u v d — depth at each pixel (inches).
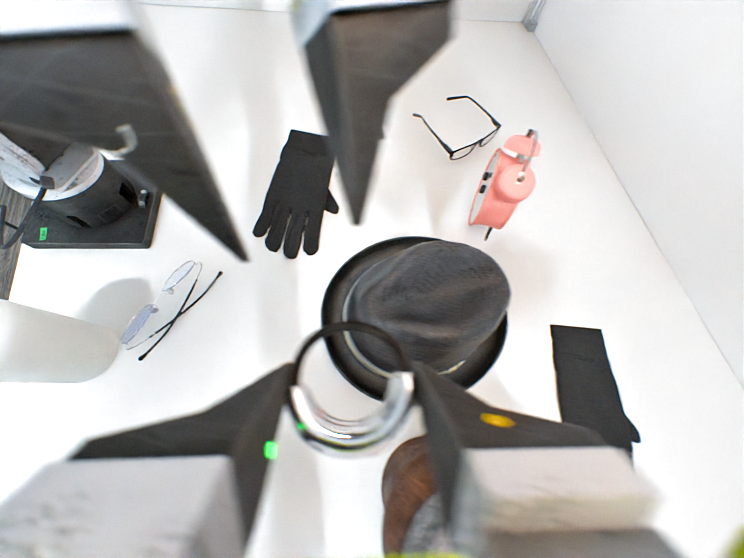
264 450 3.48
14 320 9.55
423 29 3.10
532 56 27.13
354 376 14.60
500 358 16.19
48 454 12.07
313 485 12.90
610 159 23.13
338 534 12.40
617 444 15.03
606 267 19.48
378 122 3.51
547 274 18.64
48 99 2.24
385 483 12.08
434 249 12.49
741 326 17.27
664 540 2.36
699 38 17.38
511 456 2.59
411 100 22.77
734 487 15.42
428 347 11.59
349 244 17.46
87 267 14.92
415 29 3.07
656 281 19.63
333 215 18.04
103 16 2.11
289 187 17.95
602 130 23.44
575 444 2.86
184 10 22.84
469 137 22.17
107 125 2.47
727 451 16.06
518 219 19.94
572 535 2.36
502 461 2.54
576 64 24.83
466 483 2.68
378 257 17.35
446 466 3.22
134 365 13.63
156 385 13.46
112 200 14.60
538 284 18.27
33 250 14.87
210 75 20.80
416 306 12.45
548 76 26.35
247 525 2.97
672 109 18.99
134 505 2.09
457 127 22.39
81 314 14.10
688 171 18.62
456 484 2.91
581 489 2.33
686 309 19.13
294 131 19.65
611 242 20.33
